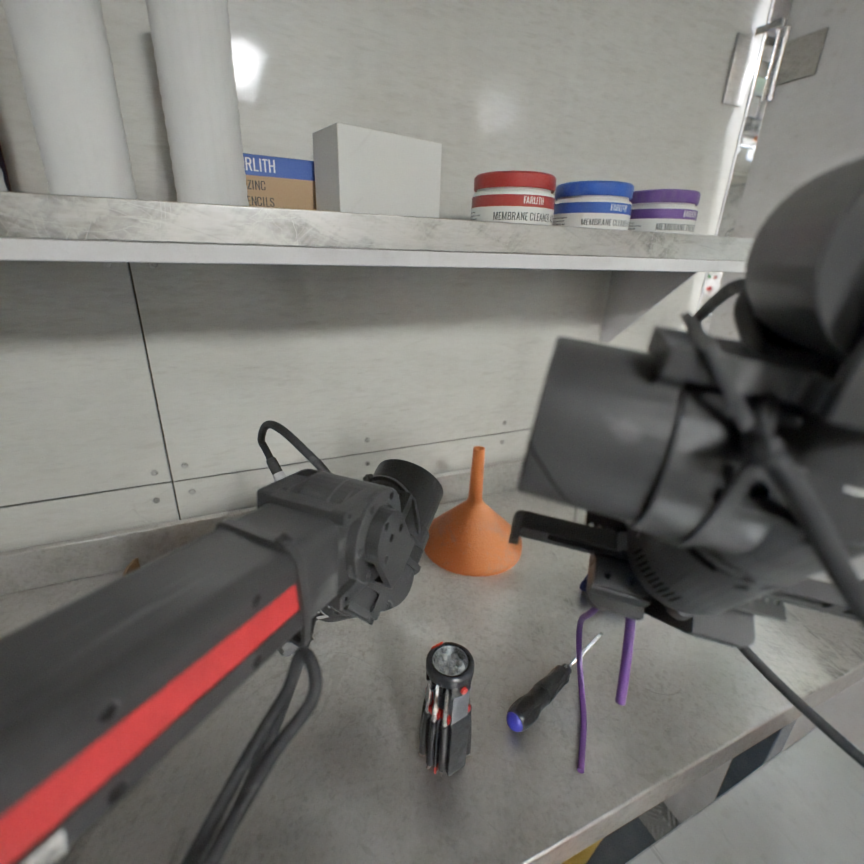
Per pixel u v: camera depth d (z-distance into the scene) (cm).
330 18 55.2
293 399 70.0
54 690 12.7
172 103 38.1
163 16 35.9
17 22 32.6
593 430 14.3
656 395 14.1
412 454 82.3
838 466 13.7
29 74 33.8
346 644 55.5
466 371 80.7
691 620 23.4
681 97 78.6
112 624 15.3
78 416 59.4
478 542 69.0
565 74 69.1
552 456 14.9
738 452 13.6
